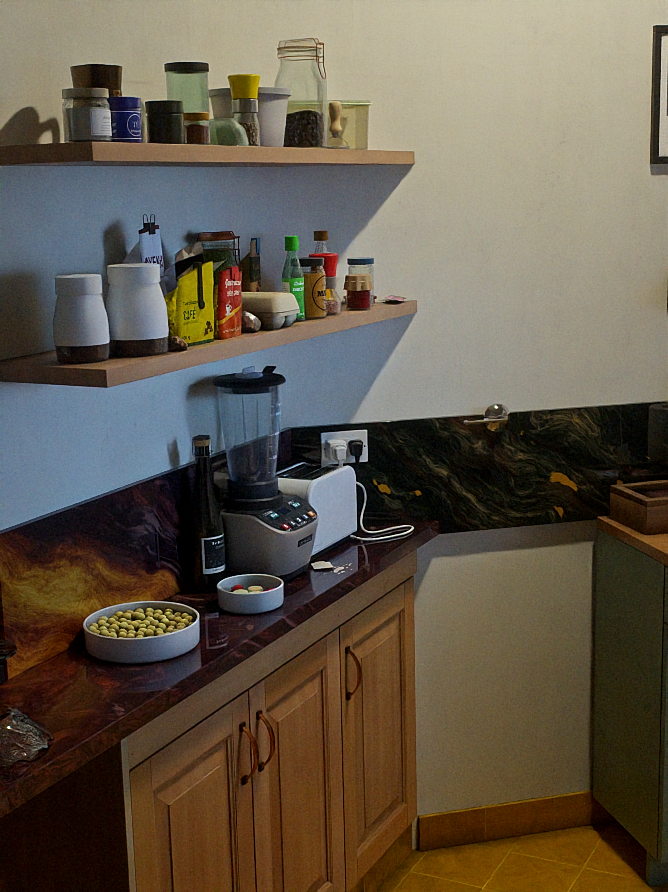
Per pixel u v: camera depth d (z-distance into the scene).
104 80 2.219
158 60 2.593
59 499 2.404
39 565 2.334
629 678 3.286
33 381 2.156
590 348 3.336
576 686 3.505
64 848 2.295
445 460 3.267
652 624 3.146
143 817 2.268
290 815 2.770
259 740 2.624
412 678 3.329
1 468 2.256
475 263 3.214
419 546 3.182
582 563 3.442
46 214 2.319
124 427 2.571
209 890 2.488
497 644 3.421
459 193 3.171
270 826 2.711
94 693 2.209
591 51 3.192
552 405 3.337
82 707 2.150
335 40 3.027
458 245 3.195
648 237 3.321
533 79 3.167
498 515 3.332
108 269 2.227
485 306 3.242
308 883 2.870
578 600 3.459
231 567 2.801
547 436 3.327
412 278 3.180
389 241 3.148
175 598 2.711
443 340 3.229
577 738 3.535
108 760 2.211
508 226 3.219
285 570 2.770
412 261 3.172
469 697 3.428
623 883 3.281
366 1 3.029
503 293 3.248
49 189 2.322
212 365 2.848
